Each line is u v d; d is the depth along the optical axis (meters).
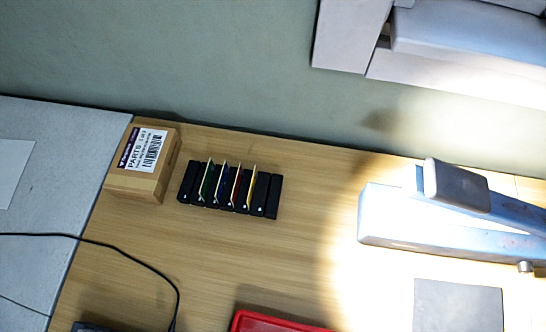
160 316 0.404
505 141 0.460
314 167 0.515
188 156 0.524
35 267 0.429
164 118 0.593
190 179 0.480
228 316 0.406
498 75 0.332
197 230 0.463
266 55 0.399
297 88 0.446
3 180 0.497
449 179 0.310
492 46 0.280
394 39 0.287
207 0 0.338
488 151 0.493
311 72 0.412
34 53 0.473
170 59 0.438
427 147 0.518
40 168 0.511
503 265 0.435
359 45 0.338
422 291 0.420
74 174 0.506
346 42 0.338
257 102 0.493
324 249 0.450
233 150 0.530
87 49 0.446
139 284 0.424
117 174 0.458
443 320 0.400
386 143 0.531
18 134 0.545
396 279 0.429
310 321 0.404
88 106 0.603
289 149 0.532
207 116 0.558
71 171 0.509
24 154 0.522
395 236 0.399
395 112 0.453
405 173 0.333
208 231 0.462
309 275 0.433
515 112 0.399
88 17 0.386
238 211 0.465
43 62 0.492
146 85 0.505
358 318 0.405
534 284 0.419
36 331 0.385
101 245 0.447
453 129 0.461
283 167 0.515
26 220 0.465
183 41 0.402
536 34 0.294
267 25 0.356
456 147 0.502
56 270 0.429
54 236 0.454
